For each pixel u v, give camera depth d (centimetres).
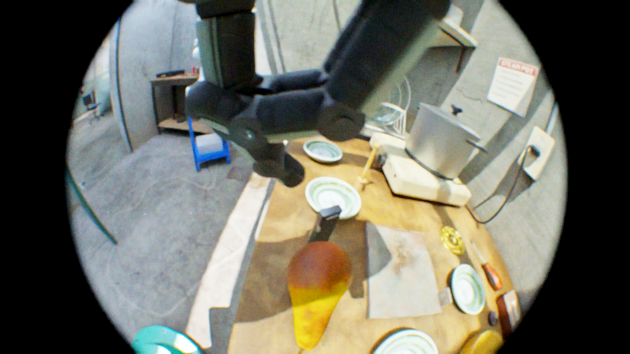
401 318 14.9
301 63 177.5
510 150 27.1
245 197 138.6
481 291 15.4
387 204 32.8
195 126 187.6
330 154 42.4
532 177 17.5
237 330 11.3
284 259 19.7
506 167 28.5
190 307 59.3
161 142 170.2
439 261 22.8
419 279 18.6
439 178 35.0
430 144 33.7
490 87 32.6
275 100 5.3
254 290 15.6
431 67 67.4
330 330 13.4
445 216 33.5
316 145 44.0
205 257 87.8
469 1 26.0
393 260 21.0
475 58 36.5
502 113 29.2
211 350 44.5
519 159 21.9
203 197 125.5
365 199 32.7
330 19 142.4
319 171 36.9
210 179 144.2
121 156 125.5
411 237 25.1
